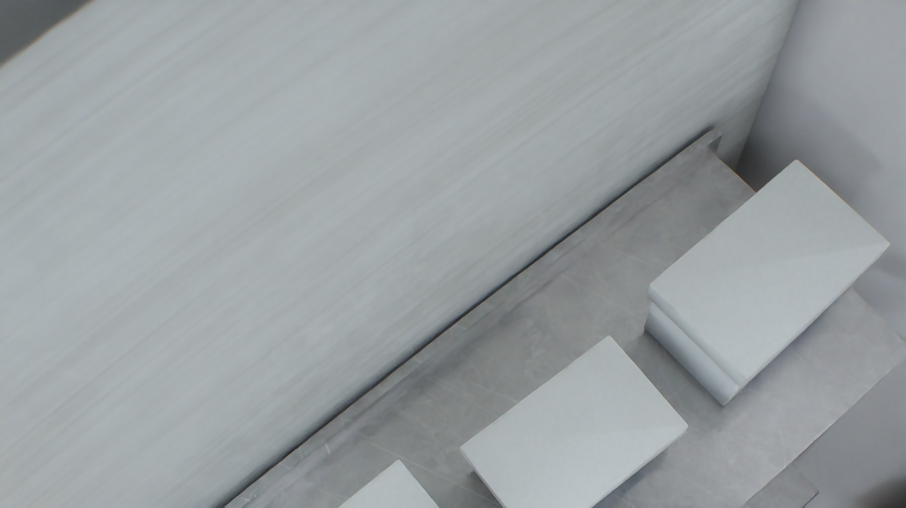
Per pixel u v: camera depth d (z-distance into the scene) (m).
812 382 0.807
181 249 0.454
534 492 0.722
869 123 0.786
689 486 0.783
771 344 0.722
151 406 0.553
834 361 0.813
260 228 0.489
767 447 0.791
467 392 0.810
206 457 0.663
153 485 0.637
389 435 0.800
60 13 0.290
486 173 0.621
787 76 0.835
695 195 0.862
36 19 0.284
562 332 0.824
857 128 0.804
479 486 0.786
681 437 0.795
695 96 0.764
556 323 0.827
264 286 0.539
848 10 0.711
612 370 0.749
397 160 0.531
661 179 0.828
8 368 0.425
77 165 0.358
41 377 0.450
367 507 0.690
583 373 0.749
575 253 0.827
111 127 0.355
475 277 0.752
